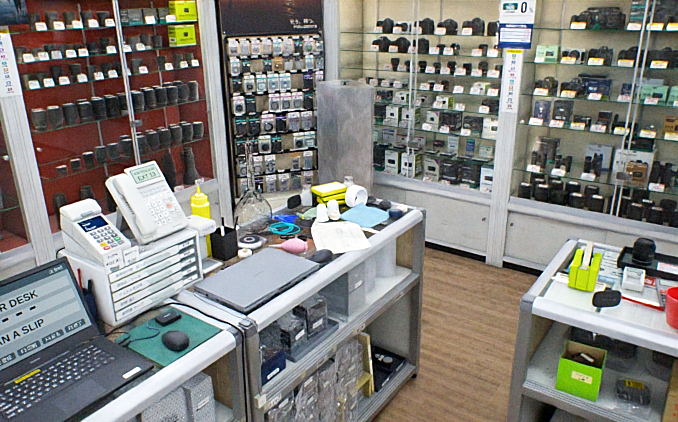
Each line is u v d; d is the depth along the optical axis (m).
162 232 1.797
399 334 2.842
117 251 1.629
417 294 2.671
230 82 4.179
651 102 3.175
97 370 1.455
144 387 1.409
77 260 1.683
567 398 1.815
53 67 3.240
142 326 1.671
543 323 2.061
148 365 1.470
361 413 2.500
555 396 1.825
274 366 1.909
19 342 1.453
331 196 2.554
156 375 1.453
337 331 2.196
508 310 3.441
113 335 3.274
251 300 1.757
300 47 4.133
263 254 2.069
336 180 3.984
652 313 1.701
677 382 1.666
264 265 1.984
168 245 1.781
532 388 1.858
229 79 4.169
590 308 1.735
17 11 2.892
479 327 3.274
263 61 4.093
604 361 1.796
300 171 4.552
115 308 1.666
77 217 1.681
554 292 1.831
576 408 1.781
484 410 2.624
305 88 4.250
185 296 1.839
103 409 1.337
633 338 1.606
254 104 4.169
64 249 1.756
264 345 1.987
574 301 1.776
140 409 1.386
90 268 1.647
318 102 4.081
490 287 3.714
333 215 2.410
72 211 1.681
